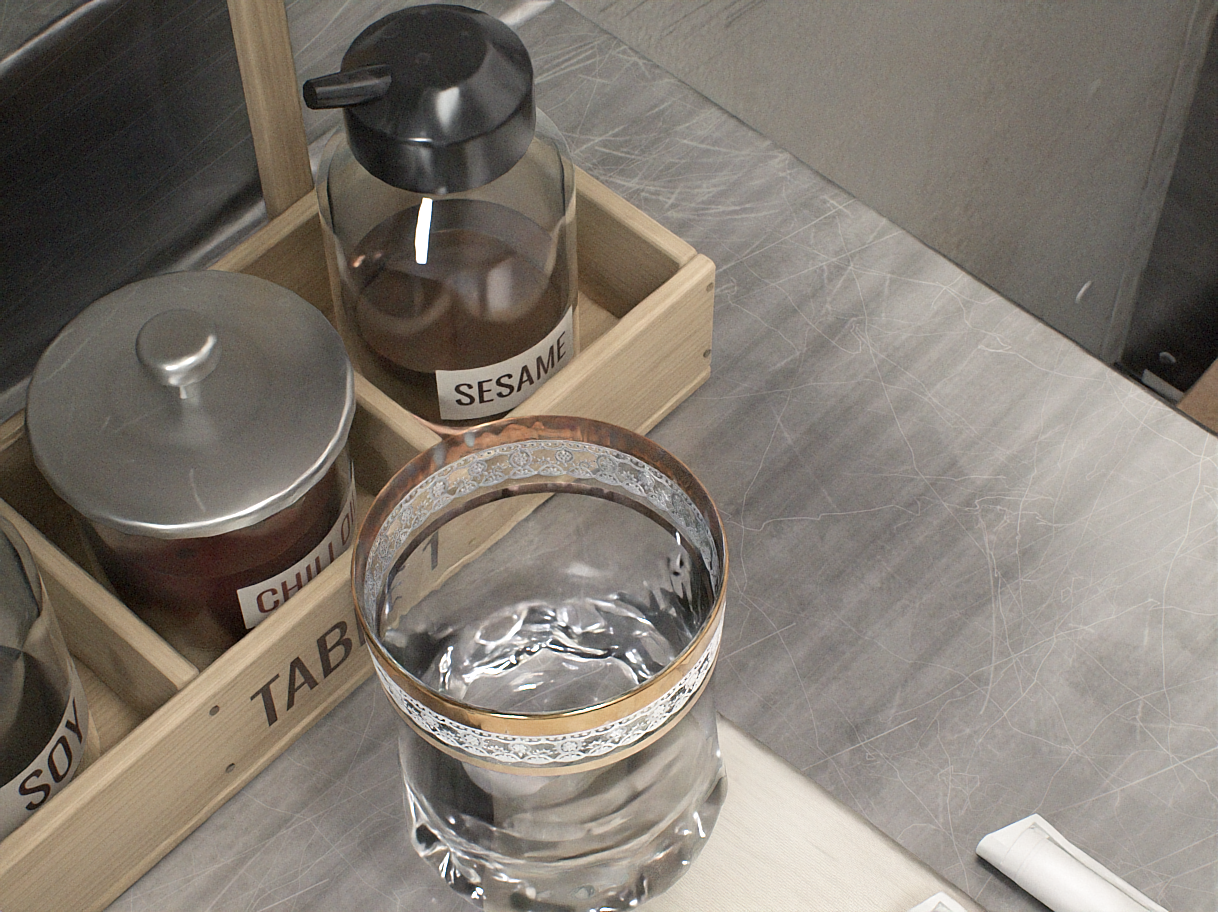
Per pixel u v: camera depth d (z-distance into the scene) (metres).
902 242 0.673
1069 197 1.300
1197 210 1.392
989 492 0.626
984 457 0.632
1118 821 0.573
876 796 0.577
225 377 0.547
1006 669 0.596
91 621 0.559
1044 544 0.617
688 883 0.562
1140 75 1.272
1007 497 0.625
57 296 0.640
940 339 0.654
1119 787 0.578
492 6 0.714
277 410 0.543
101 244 0.641
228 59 0.636
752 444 0.635
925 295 0.662
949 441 0.635
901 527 0.620
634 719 0.487
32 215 0.613
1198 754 0.583
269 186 0.613
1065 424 0.638
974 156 1.164
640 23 0.855
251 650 0.545
